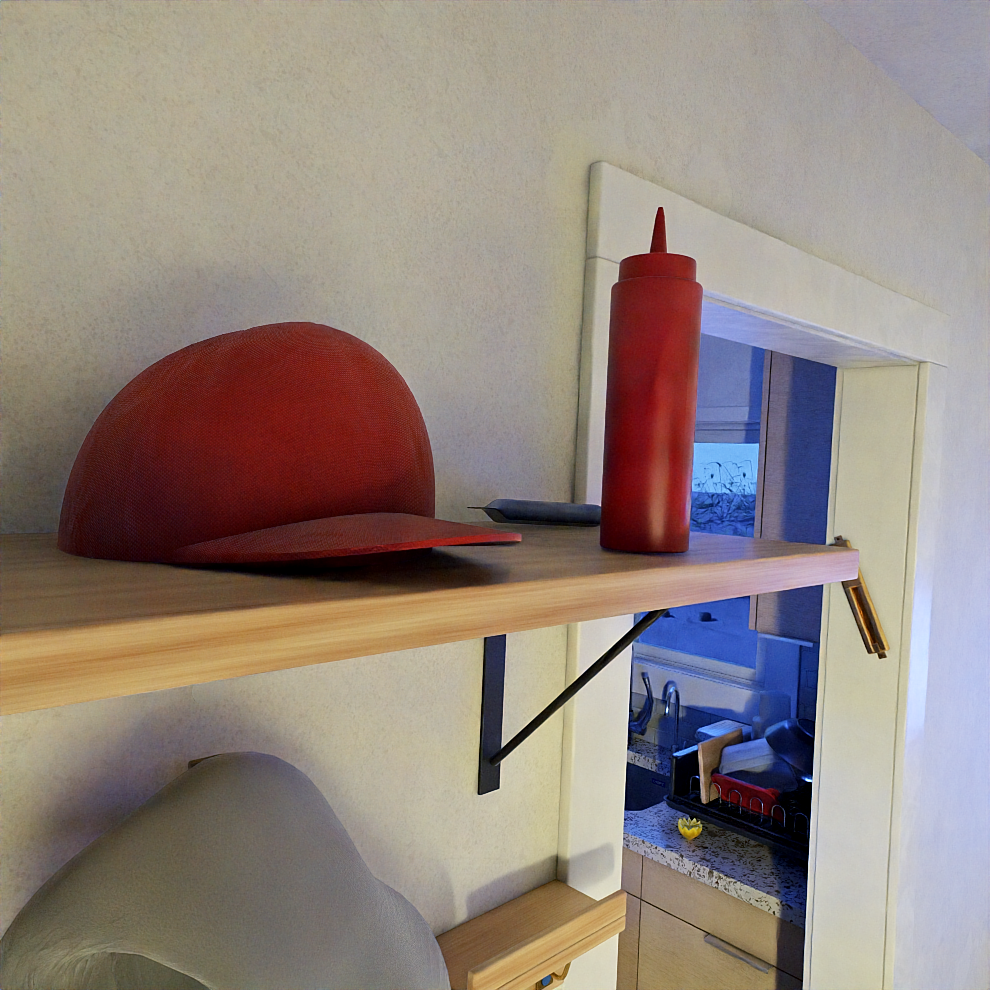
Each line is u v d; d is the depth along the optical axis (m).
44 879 0.487
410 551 0.413
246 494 0.360
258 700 0.574
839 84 1.119
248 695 0.568
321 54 0.578
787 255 1.020
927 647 1.445
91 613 0.252
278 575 0.345
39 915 0.390
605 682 0.820
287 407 0.372
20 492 0.465
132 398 0.381
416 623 0.317
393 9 0.617
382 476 0.392
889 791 1.410
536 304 0.742
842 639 1.465
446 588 0.330
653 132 0.845
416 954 0.548
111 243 0.490
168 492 0.361
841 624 1.466
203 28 0.521
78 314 0.480
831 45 1.096
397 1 0.619
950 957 1.671
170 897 0.408
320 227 0.585
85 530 0.375
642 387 0.487
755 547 0.574
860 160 1.179
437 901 0.702
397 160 0.628
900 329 1.278
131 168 0.495
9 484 0.461
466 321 0.685
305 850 0.470
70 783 0.493
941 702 1.559
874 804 1.428
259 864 0.444
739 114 0.954
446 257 0.666
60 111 0.468
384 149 0.619
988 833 1.810
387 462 0.395
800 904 1.853
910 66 1.191
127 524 0.364
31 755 0.477
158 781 0.529
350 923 0.483
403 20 0.624
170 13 0.506
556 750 0.799
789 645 2.506
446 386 0.674
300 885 0.459
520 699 0.759
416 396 0.654
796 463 2.162
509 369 0.723
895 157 1.261
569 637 0.795
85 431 0.486
